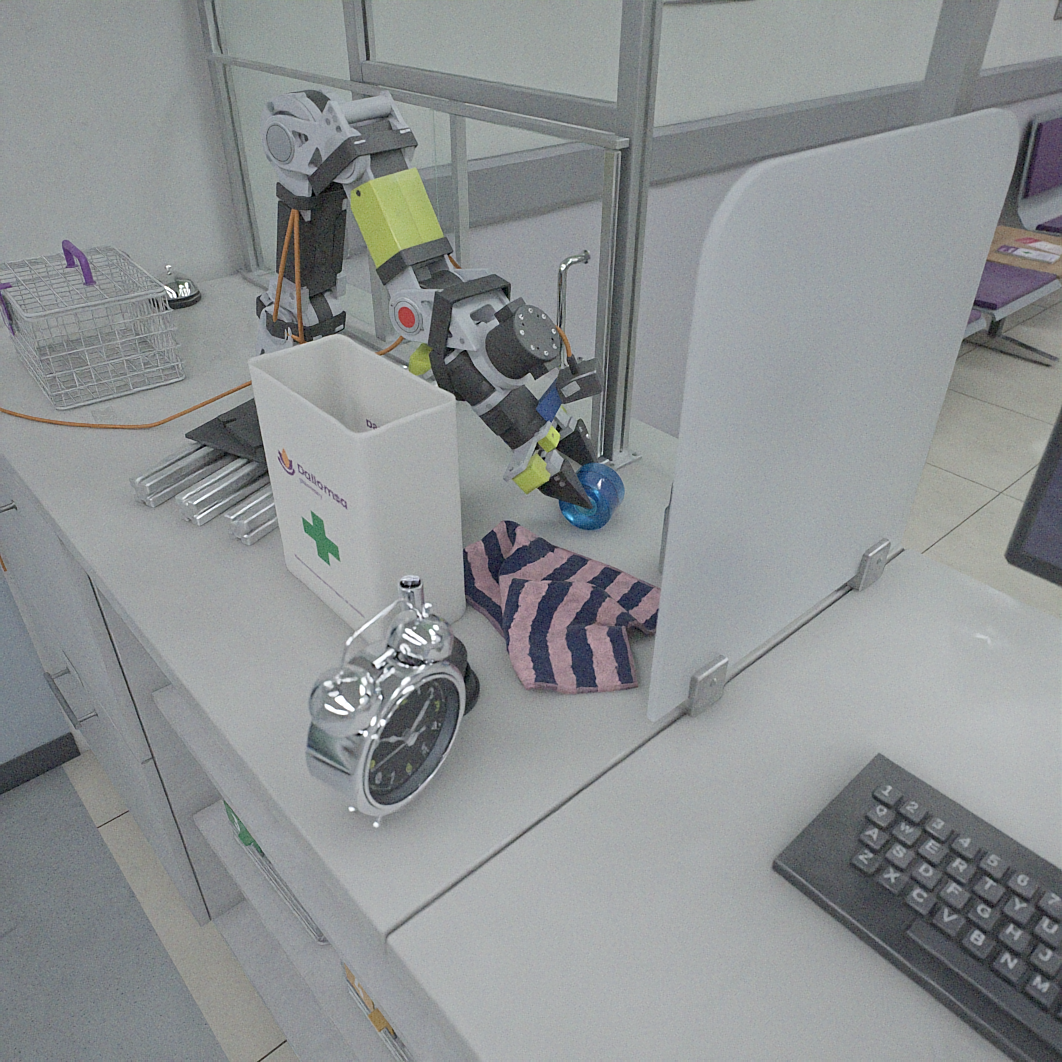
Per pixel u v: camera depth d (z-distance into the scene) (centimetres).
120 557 88.2
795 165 48.6
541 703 71.9
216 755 105.8
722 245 47.3
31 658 168.7
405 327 83.9
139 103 140.1
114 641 107.8
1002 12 307.2
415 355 86.8
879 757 64.8
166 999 143.1
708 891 57.9
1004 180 67.5
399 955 54.5
